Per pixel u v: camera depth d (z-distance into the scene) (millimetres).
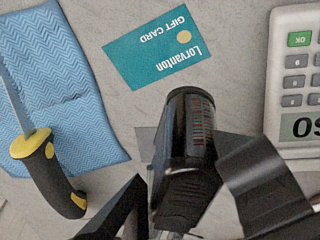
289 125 293
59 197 354
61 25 281
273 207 87
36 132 332
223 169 102
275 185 93
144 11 270
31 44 295
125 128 351
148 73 305
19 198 444
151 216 179
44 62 306
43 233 494
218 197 409
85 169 394
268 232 83
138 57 295
